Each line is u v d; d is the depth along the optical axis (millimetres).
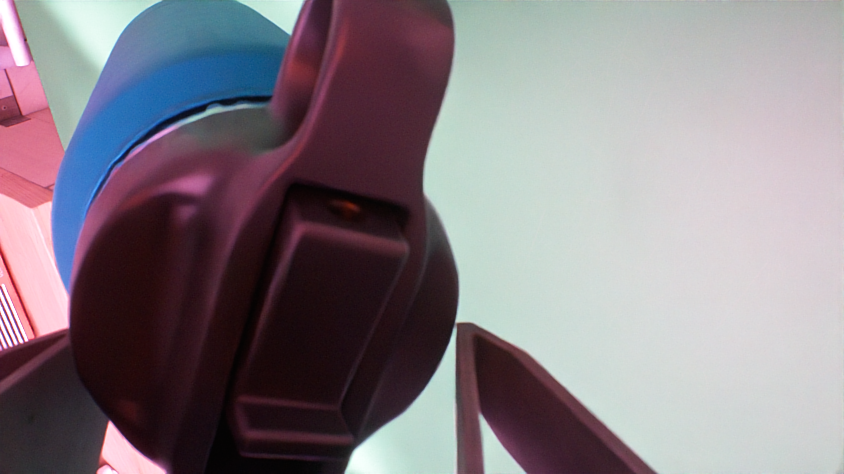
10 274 923
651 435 365
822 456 306
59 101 640
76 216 113
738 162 272
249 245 82
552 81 308
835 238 261
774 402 310
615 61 285
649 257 317
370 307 86
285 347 85
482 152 351
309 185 87
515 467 452
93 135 112
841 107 240
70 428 108
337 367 90
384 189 85
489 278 389
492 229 371
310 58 99
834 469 305
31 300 914
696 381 332
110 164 107
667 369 339
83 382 94
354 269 82
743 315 300
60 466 105
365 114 80
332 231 79
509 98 327
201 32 138
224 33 135
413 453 524
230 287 83
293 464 105
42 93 1087
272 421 84
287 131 93
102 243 87
